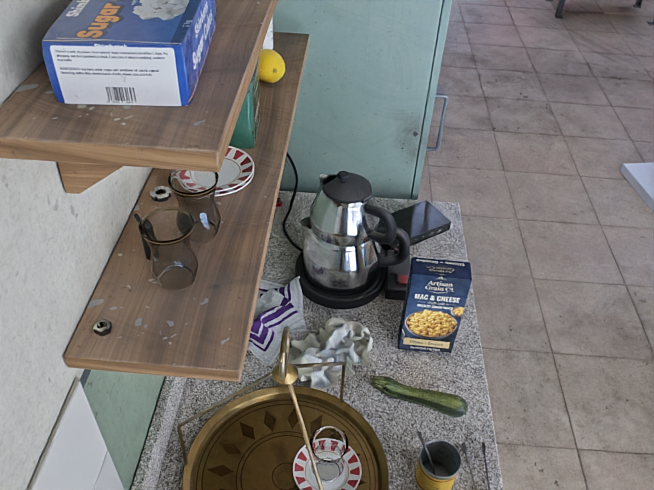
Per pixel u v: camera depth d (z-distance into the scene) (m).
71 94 0.482
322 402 1.083
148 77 0.472
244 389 0.818
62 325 0.631
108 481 0.776
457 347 1.191
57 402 0.631
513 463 1.958
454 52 4.266
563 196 3.046
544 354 2.295
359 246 1.189
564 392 2.169
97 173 0.592
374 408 1.083
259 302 1.250
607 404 2.136
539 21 4.758
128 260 0.742
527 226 2.859
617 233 2.843
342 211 1.138
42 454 0.604
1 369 0.518
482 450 1.026
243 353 0.647
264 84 1.090
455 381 1.131
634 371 2.248
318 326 1.220
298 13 1.276
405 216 1.445
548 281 2.589
